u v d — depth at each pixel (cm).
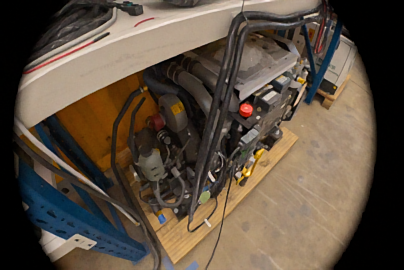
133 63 26.9
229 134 76.8
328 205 100.8
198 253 89.9
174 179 85.1
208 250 90.6
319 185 110.3
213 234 95.9
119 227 86.8
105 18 27.7
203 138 43.2
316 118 152.1
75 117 90.0
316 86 150.7
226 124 71.6
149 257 89.1
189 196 87.0
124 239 66.3
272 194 109.1
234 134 72.6
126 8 31.5
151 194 98.1
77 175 29.0
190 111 78.2
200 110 73.8
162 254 90.0
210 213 90.0
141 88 89.1
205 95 63.3
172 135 87.9
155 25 25.8
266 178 116.7
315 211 99.4
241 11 32.7
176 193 88.3
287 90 79.5
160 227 86.5
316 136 138.2
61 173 25.6
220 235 95.4
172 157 82.0
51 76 19.7
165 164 77.5
